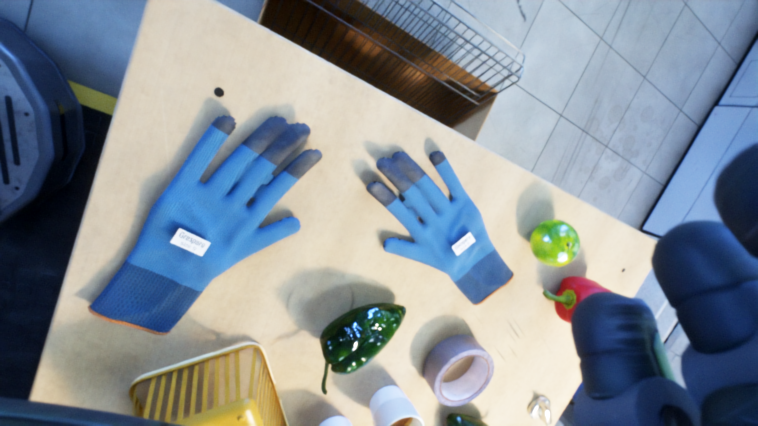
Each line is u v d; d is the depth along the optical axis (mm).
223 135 334
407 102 1274
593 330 66
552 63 1429
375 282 457
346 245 426
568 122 1552
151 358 390
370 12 896
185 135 332
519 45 1355
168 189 333
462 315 527
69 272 337
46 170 796
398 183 405
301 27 1086
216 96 331
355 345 402
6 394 1141
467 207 453
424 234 445
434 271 483
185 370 394
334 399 496
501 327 564
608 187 1765
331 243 418
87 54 943
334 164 389
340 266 432
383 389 514
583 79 1505
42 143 773
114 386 386
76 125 903
